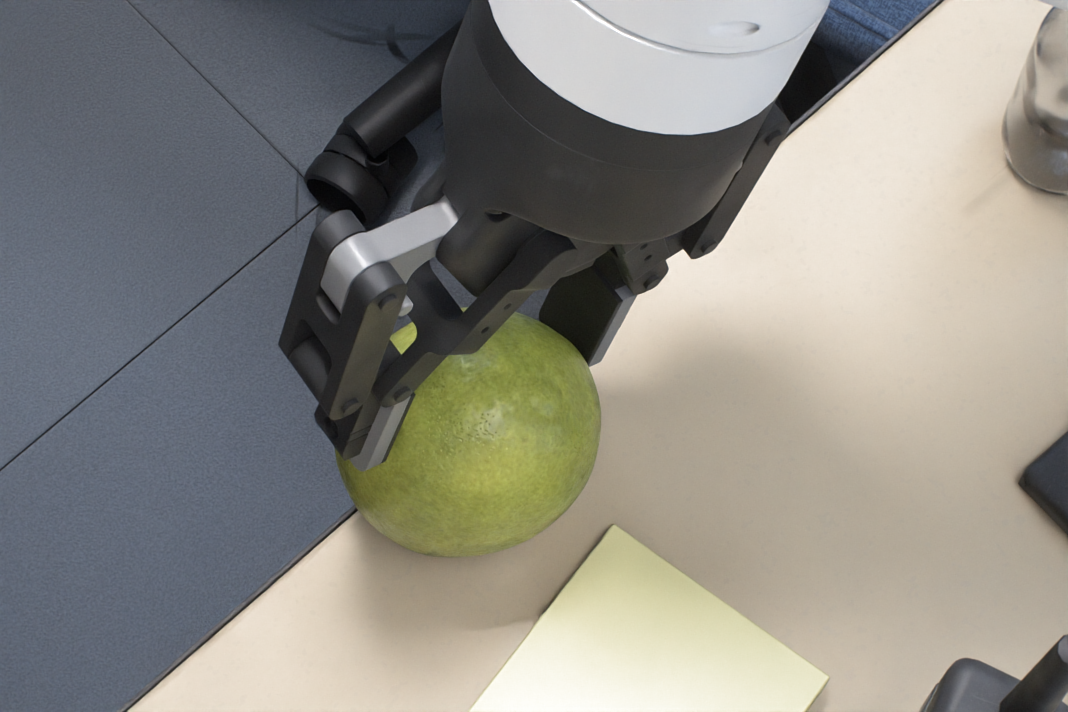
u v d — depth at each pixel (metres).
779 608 0.812
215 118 1.681
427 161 1.674
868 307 0.847
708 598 0.802
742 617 0.801
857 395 0.836
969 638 0.810
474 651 0.806
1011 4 0.885
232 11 1.707
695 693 0.792
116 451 1.605
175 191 1.664
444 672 0.803
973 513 0.824
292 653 0.804
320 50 1.699
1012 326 0.845
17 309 1.635
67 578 1.578
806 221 0.856
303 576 0.813
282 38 1.701
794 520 0.822
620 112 0.627
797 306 0.846
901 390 0.837
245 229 1.656
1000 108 0.871
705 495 0.824
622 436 0.830
